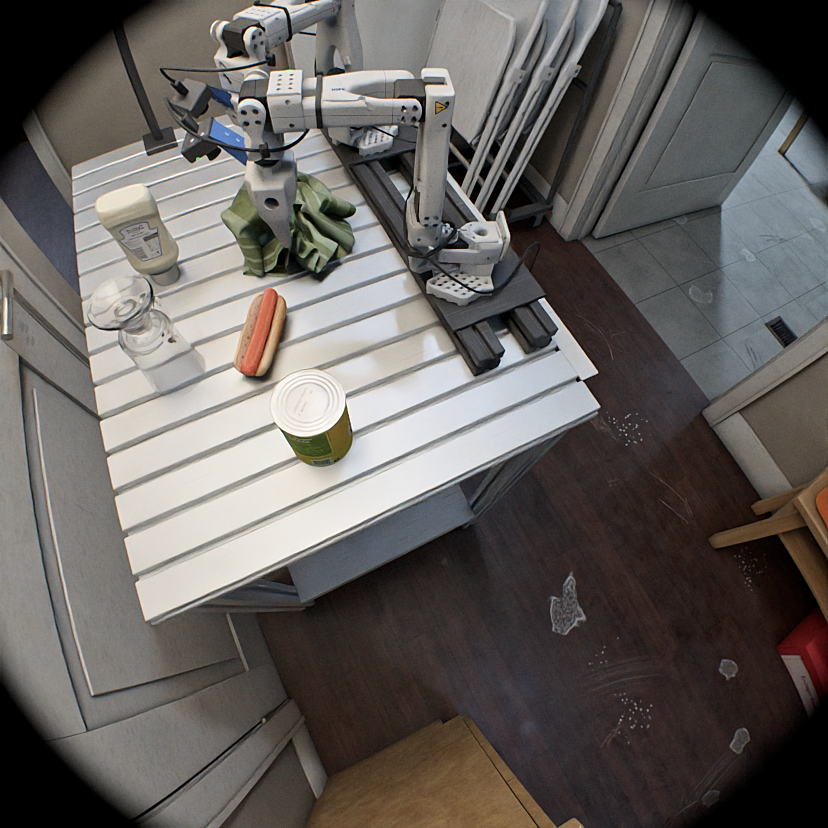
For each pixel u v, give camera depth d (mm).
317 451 459
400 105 345
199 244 638
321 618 1226
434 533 1116
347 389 552
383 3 1371
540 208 1802
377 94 370
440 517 1134
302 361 565
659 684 1195
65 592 478
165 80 1351
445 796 672
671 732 1139
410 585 1279
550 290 1777
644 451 1505
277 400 430
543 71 1209
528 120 1415
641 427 1543
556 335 611
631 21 1150
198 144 378
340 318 596
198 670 733
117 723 445
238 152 399
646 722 1150
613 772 1092
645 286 1827
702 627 1268
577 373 588
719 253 1962
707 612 1288
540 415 554
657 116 1370
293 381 440
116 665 507
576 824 436
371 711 1134
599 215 1995
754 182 2262
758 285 1898
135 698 517
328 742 1094
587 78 1419
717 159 1731
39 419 568
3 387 500
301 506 500
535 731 1133
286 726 963
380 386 559
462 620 1248
